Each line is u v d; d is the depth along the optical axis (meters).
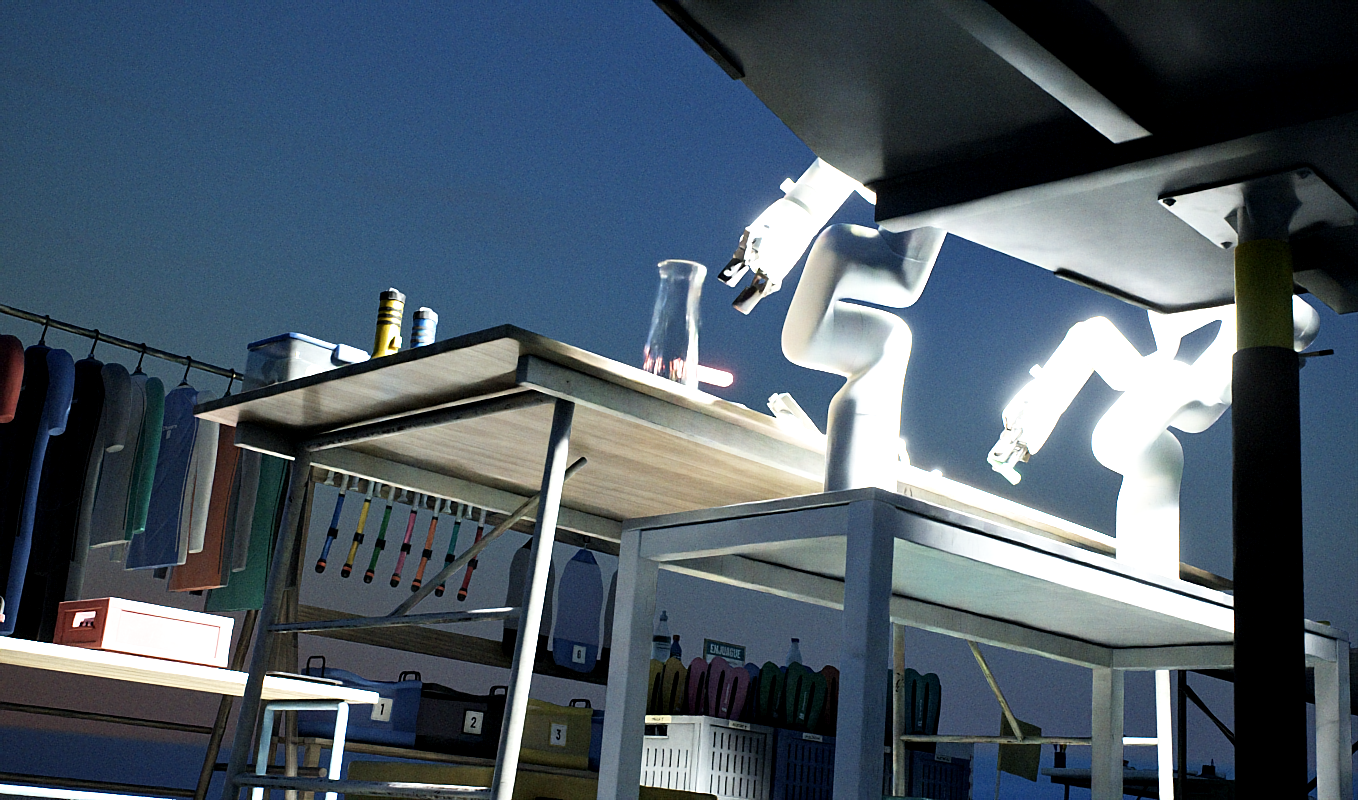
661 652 7.335
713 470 2.503
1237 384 1.318
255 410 2.377
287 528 2.443
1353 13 1.060
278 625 2.375
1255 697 1.239
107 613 3.442
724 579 2.235
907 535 1.867
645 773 4.642
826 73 1.202
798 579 2.317
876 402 2.139
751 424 2.216
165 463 5.457
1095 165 1.253
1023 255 1.520
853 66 1.188
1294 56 1.120
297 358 2.394
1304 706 1.241
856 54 1.170
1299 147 1.254
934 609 2.510
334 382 2.186
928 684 5.413
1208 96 1.187
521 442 2.431
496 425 2.342
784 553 2.211
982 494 2.562
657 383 2.086
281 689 3.642
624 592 2.120
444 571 2.268
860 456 2.119
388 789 2.056
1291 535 1.268
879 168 1.358
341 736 3.741
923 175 1.359
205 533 5.490
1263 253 1.334
